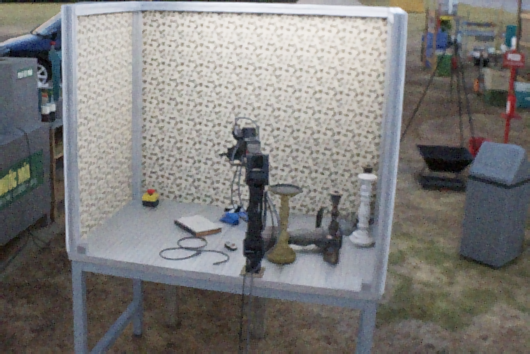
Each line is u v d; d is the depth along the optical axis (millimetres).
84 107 2802
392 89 2186
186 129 3314
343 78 3006
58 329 3651
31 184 4931
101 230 2997
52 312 3852
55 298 4035
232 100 3207
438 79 14278
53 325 3696
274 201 3227
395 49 2159
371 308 2356
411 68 16305
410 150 7767
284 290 2460
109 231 2985
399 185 6352
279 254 2620
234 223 3061
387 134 2219
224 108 3228
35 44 12001
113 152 3153
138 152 3382
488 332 3461
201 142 3300
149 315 3828
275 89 3125
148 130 3384
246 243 2507
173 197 3405
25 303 3960
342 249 2749
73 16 2547
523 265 4337
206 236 2924
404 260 4541
